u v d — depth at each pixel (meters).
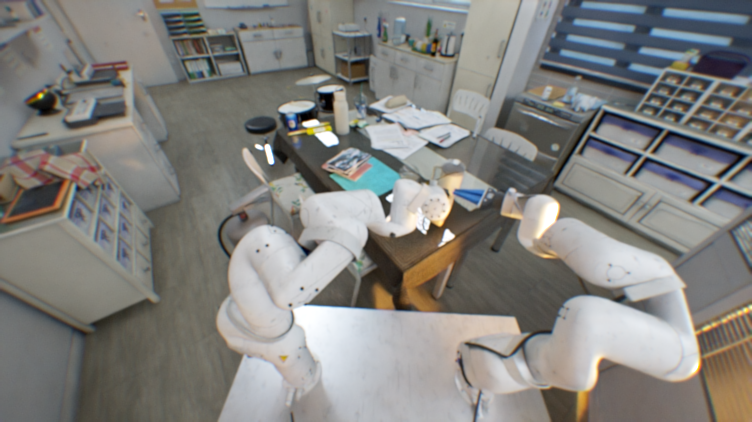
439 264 1.115
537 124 2.190
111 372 1.270
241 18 4.696
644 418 0.852
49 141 1.562
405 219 0.649
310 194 1.597
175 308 1.523
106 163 1.792
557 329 0.392
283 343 0.582
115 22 3.745
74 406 1.152
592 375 0.360
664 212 1.873
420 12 3.392
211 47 4.667
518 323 1.515
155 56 4.205
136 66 4.131
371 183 1.313
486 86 2.670
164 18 3.977
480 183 1.349
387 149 1.572
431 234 1.073
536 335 0.498
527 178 1.397
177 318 1.480
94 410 1.157
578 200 2.375
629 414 0.916
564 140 2.067
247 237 0.458
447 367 0.826
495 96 2.622
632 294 0.394
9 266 1.040
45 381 1.088
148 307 1.522
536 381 0.473
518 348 0.465
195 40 4.296
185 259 1.783
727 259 1.132
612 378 1.076
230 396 0.752
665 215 1.875
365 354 0.848
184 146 2.921
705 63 1.531
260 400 0.748
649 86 1.914
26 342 1.085
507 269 1.797
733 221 1.183
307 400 0.751
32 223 1.010
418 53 3.096
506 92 2.519
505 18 2.278
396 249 1.008
